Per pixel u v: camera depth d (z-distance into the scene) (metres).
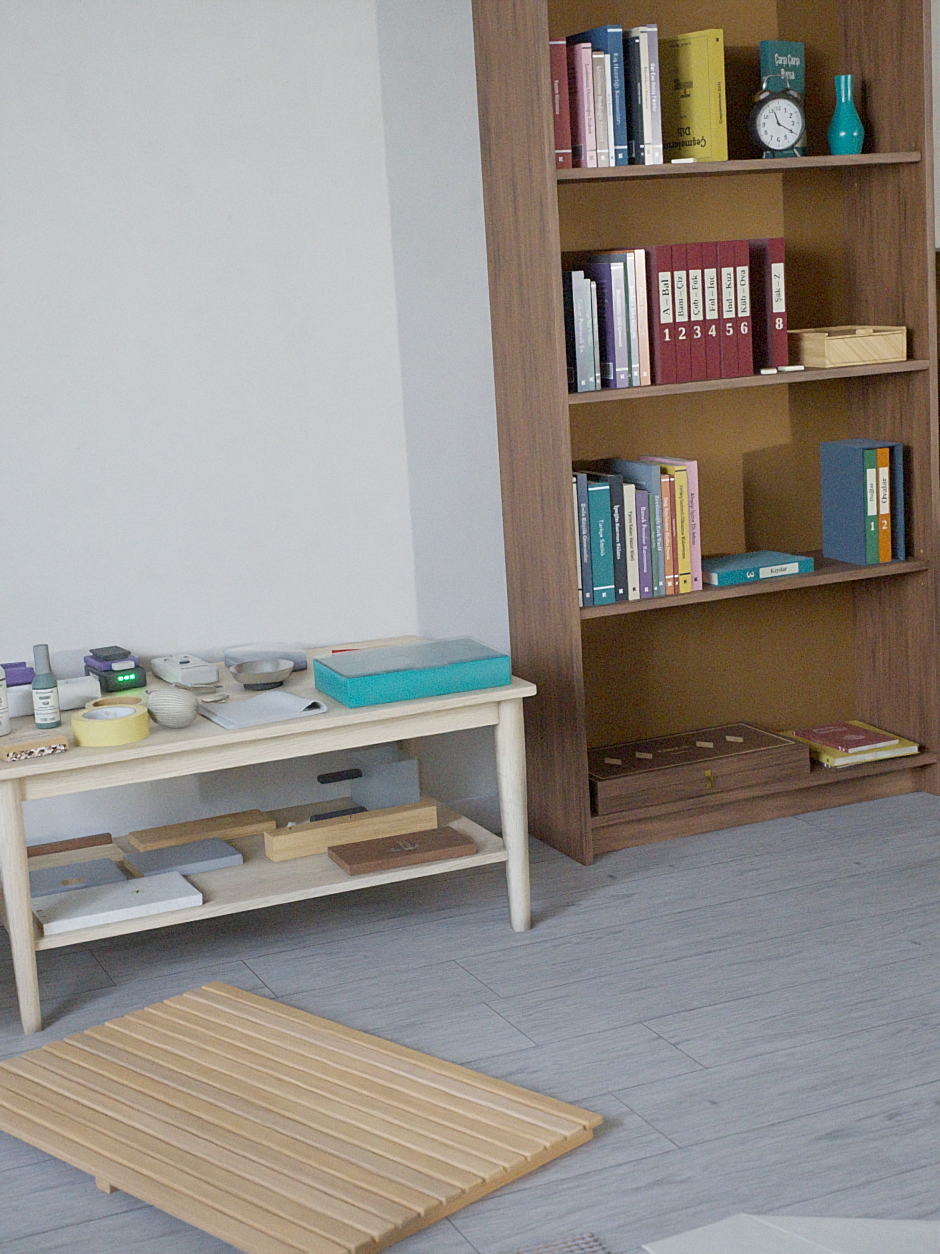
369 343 3.605
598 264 3.527
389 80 3.544
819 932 3.194
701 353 3.585
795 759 3.781
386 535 3.676
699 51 3.533
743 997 2.943
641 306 3.521
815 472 4.004
